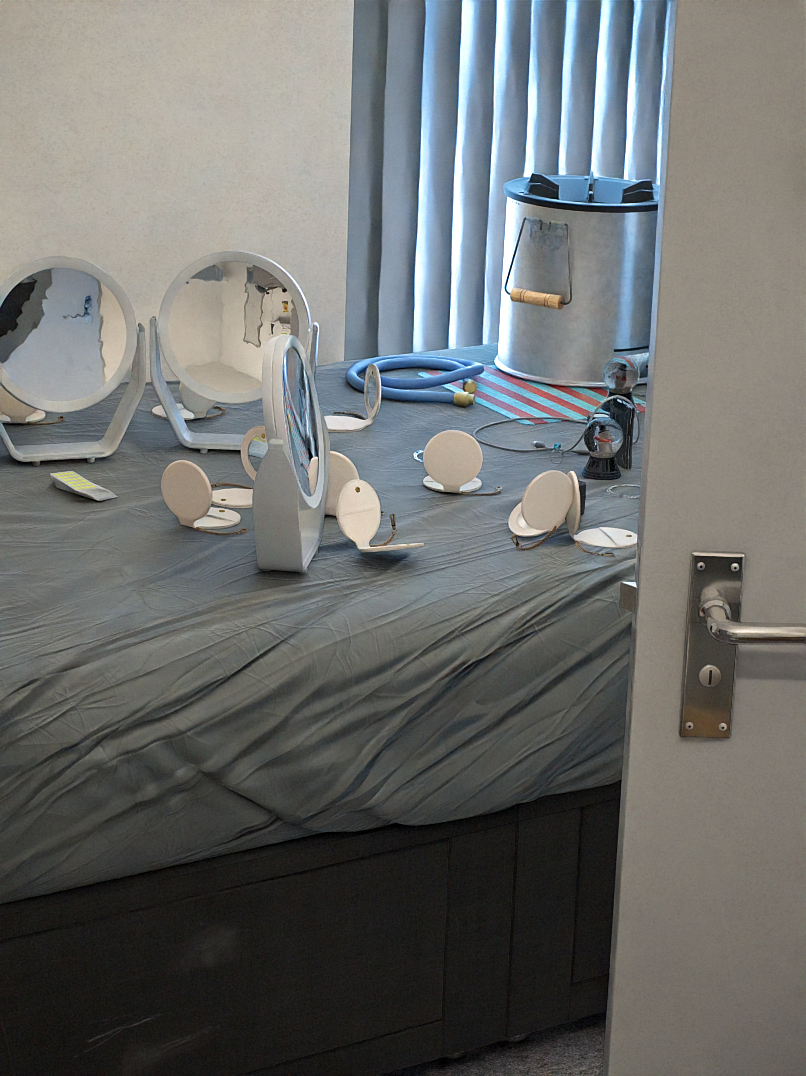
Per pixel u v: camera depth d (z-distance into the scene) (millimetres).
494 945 3260
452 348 4519
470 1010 3269
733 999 2105
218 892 3010
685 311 1933
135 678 2868
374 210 4341
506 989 3291
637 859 2068
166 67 3999
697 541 1987
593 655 3174
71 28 3897
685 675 2012
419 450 3720
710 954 2093
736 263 1922
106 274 3570
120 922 2946
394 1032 3218
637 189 4175
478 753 3115
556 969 3328
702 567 1984
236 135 4097
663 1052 2120
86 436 3742
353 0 4143
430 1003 3230
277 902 3058
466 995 3258
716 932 2087
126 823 2879
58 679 2829
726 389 1951
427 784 3086
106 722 2835
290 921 3076
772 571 1994
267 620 3015
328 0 4119
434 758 3083
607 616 3186
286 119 4138
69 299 3566
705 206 1909
